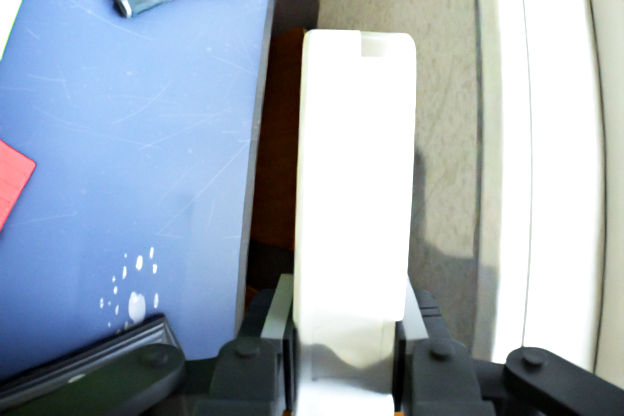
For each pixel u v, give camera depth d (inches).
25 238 9.23
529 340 9.70
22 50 9.92
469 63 13.37
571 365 2.58
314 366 3.54
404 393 3.17
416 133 14.79
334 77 3.71
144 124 11.69
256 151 13.70
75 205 10.18
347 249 3.62
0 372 7.96
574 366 2.56
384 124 3.69
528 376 2.55
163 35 12.41
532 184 10.63
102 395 2.29
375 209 3.65
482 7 11.61
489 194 10.23
